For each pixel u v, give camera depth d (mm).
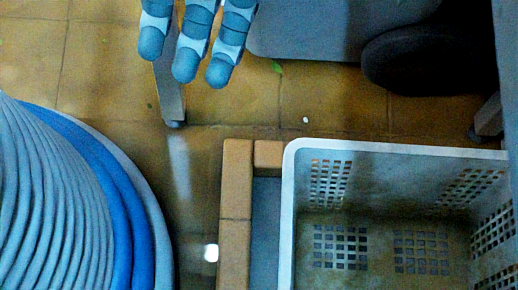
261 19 1114
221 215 1075
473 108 1278
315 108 1257
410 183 1022
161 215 1050
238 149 1115
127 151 1202
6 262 617
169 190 1181
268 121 1241
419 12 1080
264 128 1235
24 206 636
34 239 656
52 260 702
